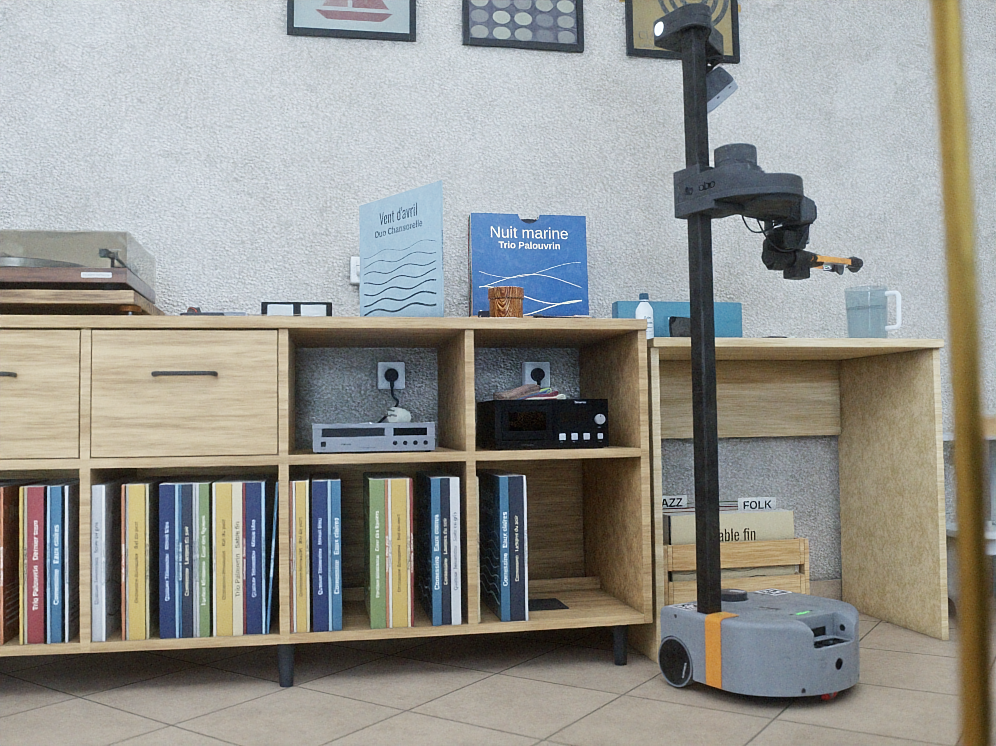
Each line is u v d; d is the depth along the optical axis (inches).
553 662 81.93
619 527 86.21
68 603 71.25
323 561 74.93
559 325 79.22
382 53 98.07
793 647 66.72
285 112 95.75
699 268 72.70
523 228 95.85
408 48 98.64
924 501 89.05
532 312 95.09
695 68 73.58
